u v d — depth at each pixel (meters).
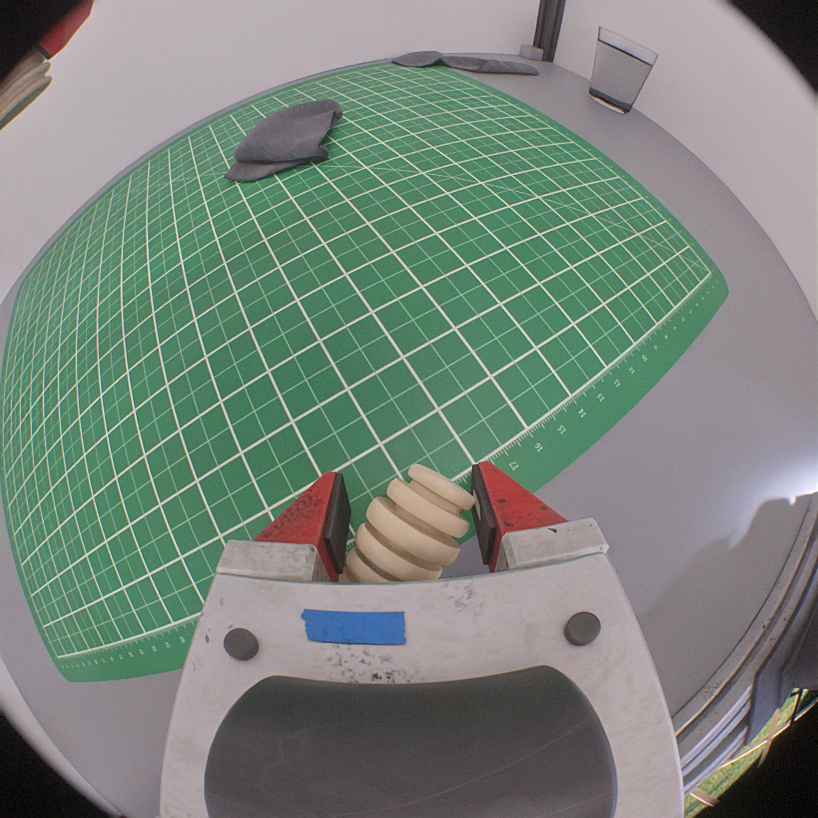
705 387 0.134
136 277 0.160
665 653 0.092
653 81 0.201
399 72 0.251
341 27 0.210
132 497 0.119
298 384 0.135
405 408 0.131
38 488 0.116
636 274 0.153
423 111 0.209
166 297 0.153
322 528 0.083
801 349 0.144
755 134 0.114
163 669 0.091
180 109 0.214
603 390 0.132
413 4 0.198
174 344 0.143
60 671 0.068
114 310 0.153
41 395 0.137
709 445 0.124
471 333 0.141
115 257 0.170
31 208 0.150
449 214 0.164
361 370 0.136
